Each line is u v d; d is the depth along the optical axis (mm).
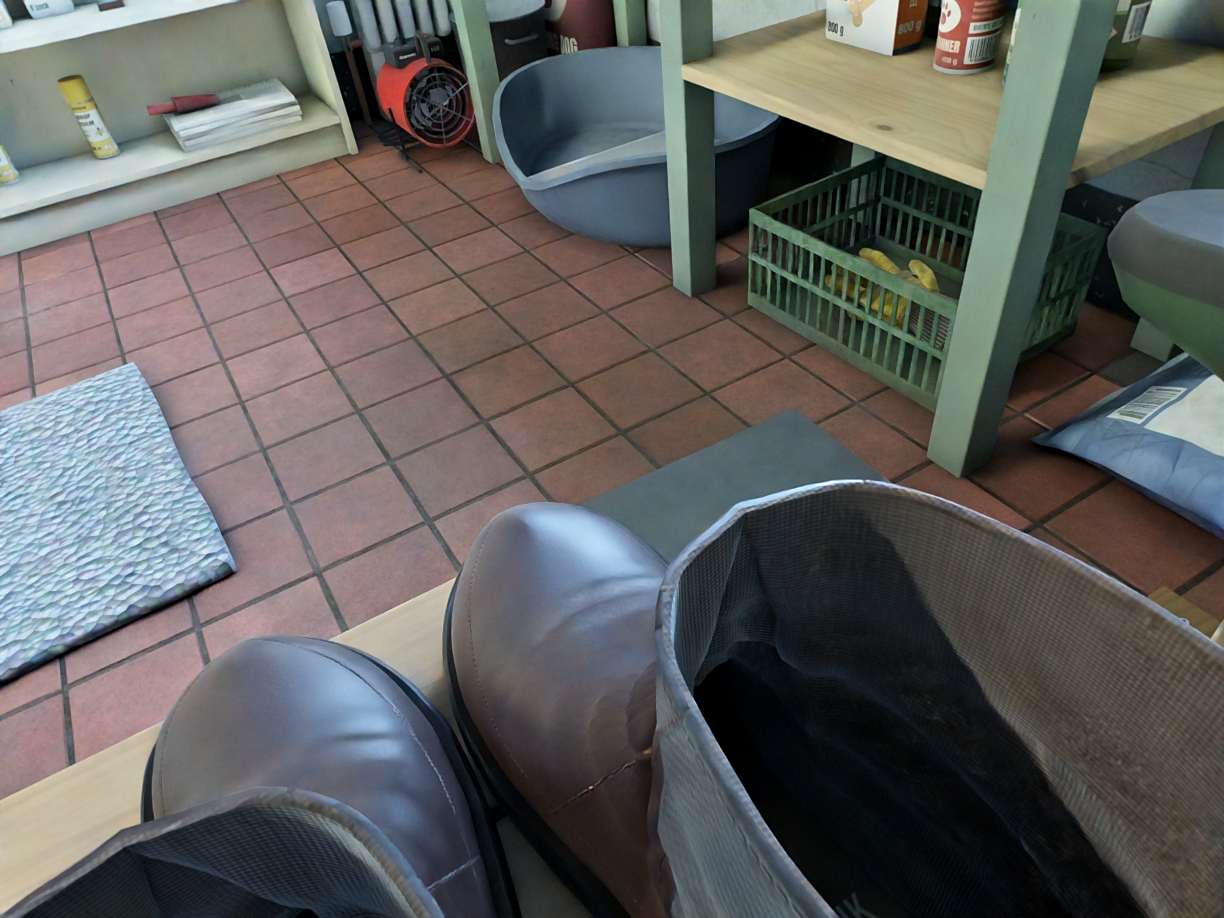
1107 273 1273
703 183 1328
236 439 1286
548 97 1940
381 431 1260
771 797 270
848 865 245
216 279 1705
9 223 1879
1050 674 150
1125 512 986
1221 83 935
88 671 975
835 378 1239
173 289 1691
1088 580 133
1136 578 915
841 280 1331
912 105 987
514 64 2013
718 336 1354
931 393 1148
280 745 274
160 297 1671
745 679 271
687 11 1154
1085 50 729
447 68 2020
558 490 1120
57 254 1882
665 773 154
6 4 1863
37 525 1165
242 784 264
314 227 1845
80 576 1073
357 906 147
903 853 221
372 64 2215
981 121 930
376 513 1125
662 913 209
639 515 1062
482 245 1691
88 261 1837
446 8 2220
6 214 1854
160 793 281
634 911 234
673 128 1280
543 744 251
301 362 1432
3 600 1060
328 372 1398
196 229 1906
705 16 1172
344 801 240
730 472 1104
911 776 197
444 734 314
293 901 140
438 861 223
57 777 338
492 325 1455
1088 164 826
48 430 1331
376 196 1944
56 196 1882
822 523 160
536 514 343
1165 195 530
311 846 128
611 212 1559
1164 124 873
